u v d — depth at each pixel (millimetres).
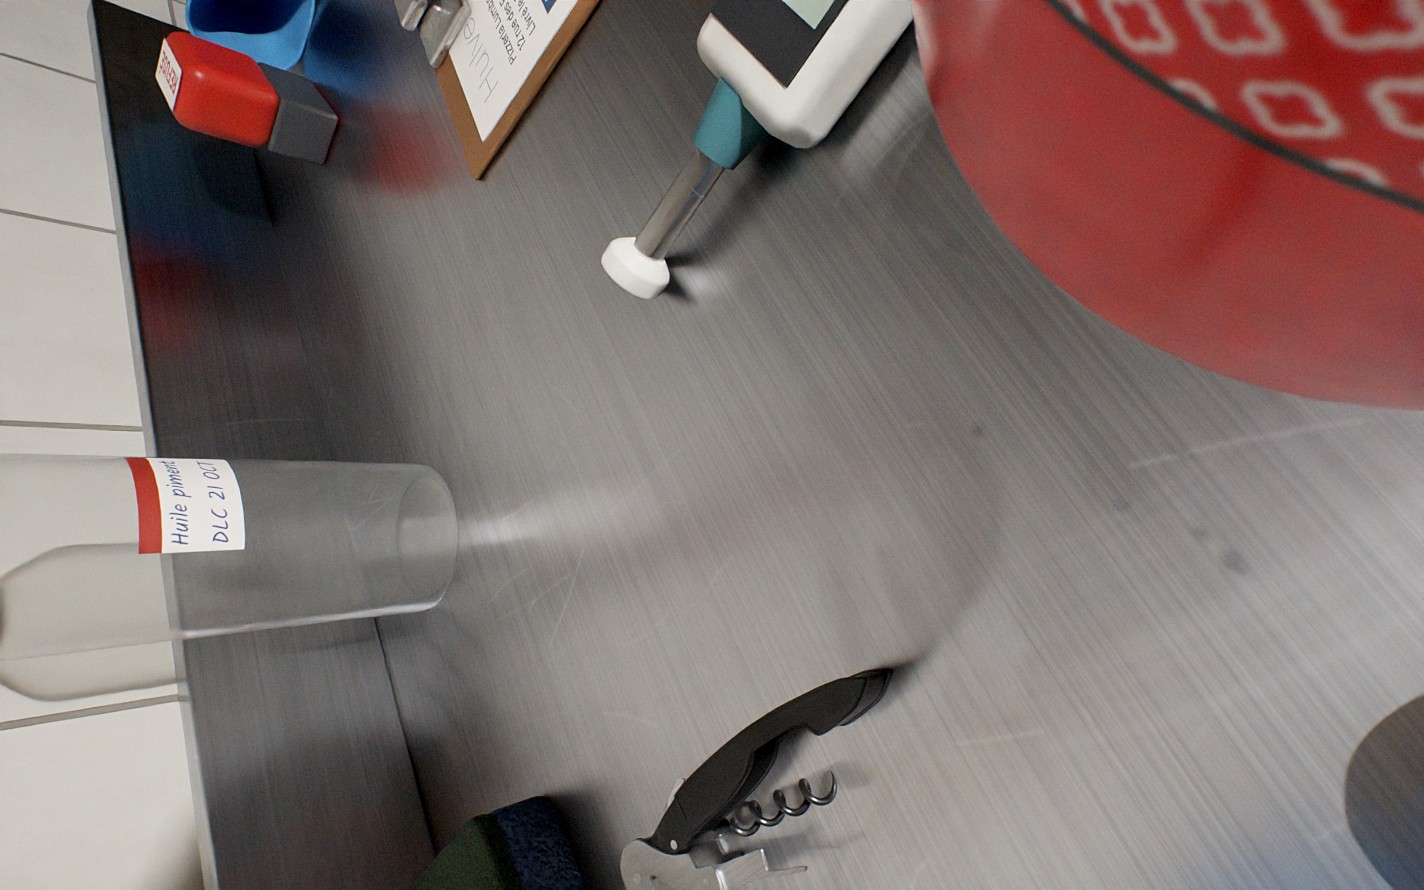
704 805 233
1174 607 166
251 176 545
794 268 237
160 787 336
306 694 361
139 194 476
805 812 225
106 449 408
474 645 343
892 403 213
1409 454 143
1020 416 190
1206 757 161
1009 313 193
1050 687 182
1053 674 182
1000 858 188
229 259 488
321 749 351
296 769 340
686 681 259
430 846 355
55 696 333
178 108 420
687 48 273
